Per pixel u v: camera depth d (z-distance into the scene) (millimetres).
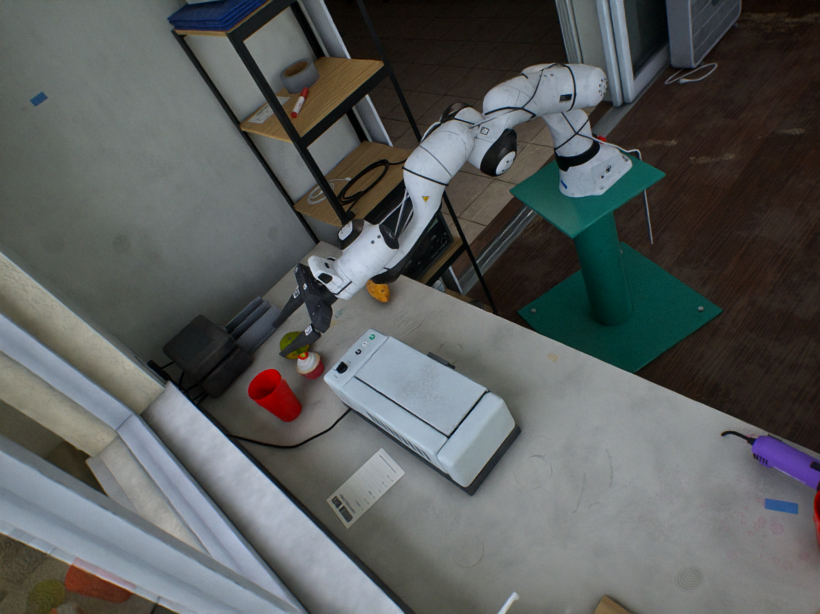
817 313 1995
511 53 3953
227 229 1912
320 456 1407
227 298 1993
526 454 1215
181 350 1652
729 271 2229
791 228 2251
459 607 1072
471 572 1104
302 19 1830
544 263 2606
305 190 2062
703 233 2390
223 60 1733
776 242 2235
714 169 2593
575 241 2002
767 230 2285
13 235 1522
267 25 1787
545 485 1158
